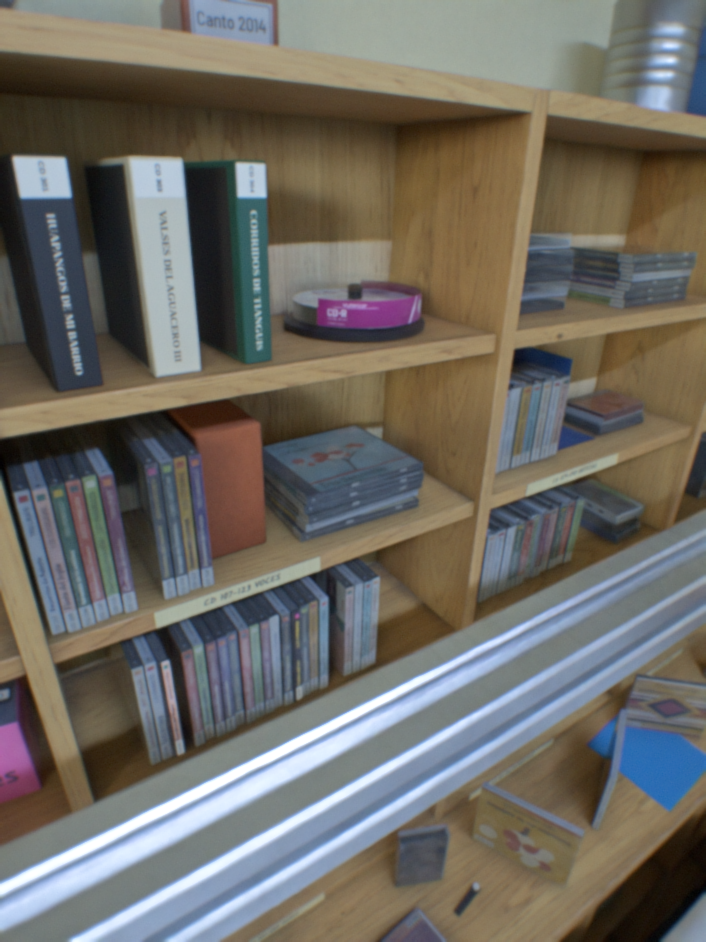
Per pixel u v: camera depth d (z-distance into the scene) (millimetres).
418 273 635
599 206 826
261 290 429
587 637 189
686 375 858
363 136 592
